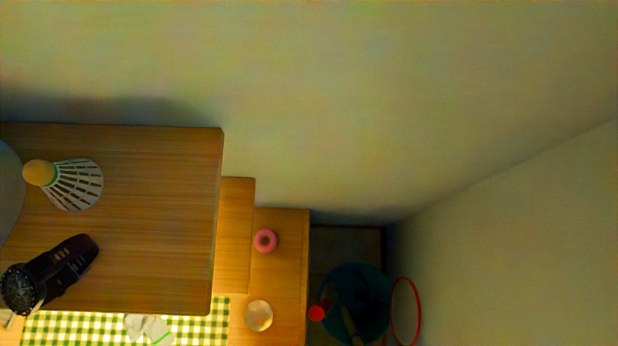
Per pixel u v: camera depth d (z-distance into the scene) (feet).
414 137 1.675
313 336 5.572
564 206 1.651
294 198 3.416
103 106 1.449
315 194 3.176
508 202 2.126
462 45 0.965
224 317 3.773
